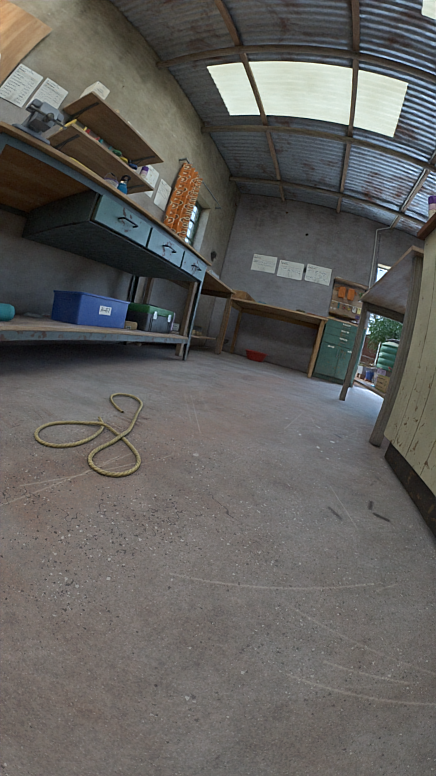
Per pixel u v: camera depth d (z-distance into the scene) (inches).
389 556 12.56
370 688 3.91
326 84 37.90
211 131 77.91
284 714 3.50
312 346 146.00
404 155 53.35
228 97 57.06
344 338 127.85
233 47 28.04
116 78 31.70
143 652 5.75
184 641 6.67
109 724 2.34
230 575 10.77
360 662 5.41
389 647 5.81
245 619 8.20
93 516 12.38
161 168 71.42
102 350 67.86
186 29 21.30
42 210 35.20
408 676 3.81
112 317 52.84
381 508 18.73
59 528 10.54
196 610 8.35
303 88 43.53
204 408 37.84
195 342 153.45
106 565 9.49
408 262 33.74
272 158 93.61
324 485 21.96
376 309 69.22
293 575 11.17
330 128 60.96
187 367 70.67
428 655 4.50
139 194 68.79
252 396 52.94
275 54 29.85
